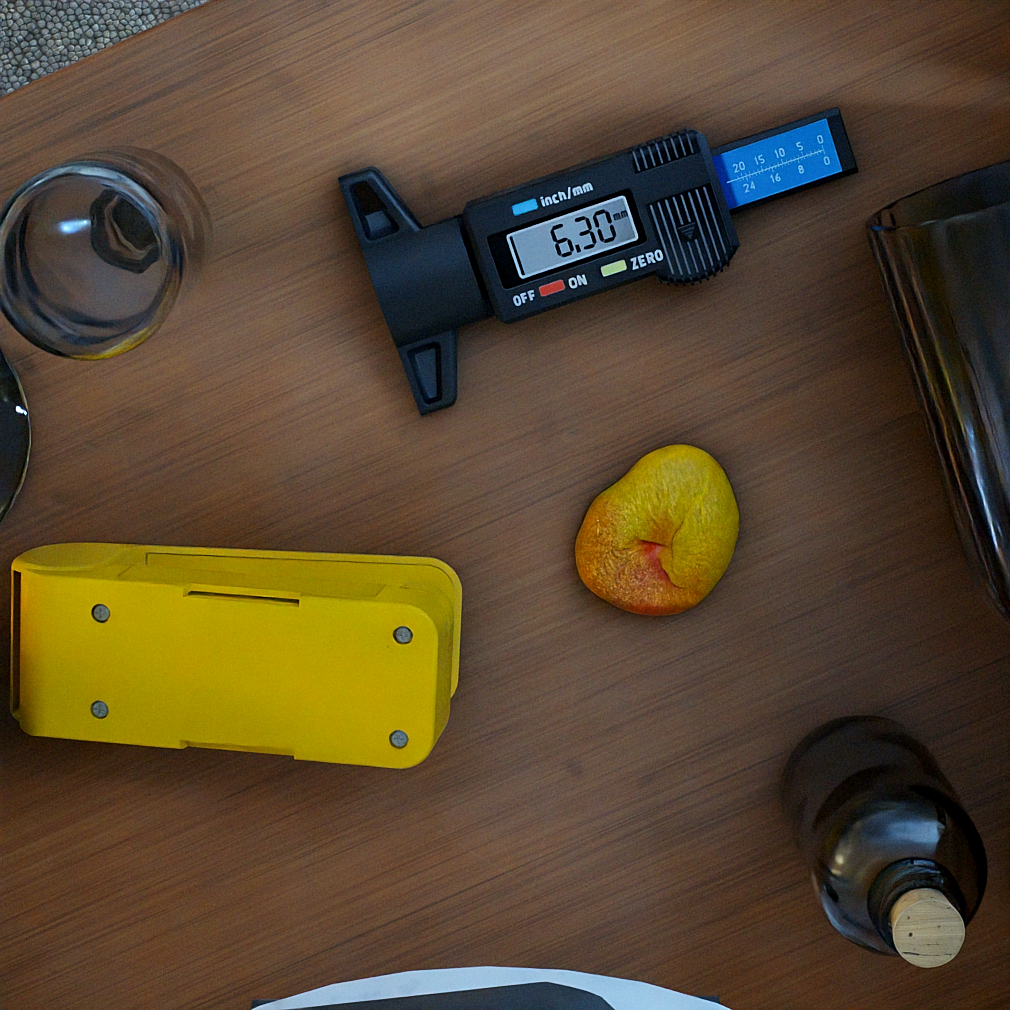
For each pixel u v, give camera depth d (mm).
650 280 599
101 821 624
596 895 630
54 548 600
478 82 589
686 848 628
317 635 566
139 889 628
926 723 622
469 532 611
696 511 597
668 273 584
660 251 582
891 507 611
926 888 533
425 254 585
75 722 579
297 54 587
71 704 578
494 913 630
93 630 574
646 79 589
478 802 624
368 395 604
